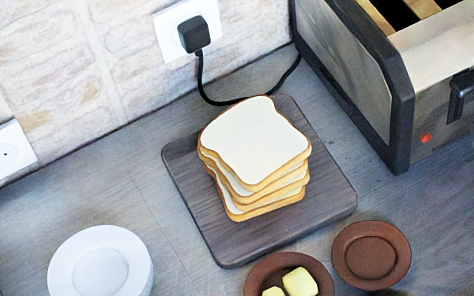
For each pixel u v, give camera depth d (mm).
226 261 1050
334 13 1034
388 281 1013
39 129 1134
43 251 1102
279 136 1082
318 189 1094
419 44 977
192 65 1189
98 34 1069
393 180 1107
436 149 1101
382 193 1098
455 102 1035
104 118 1173
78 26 1043
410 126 1023
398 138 1033
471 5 999
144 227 1107
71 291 1025
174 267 1070
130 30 1081
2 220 1135
